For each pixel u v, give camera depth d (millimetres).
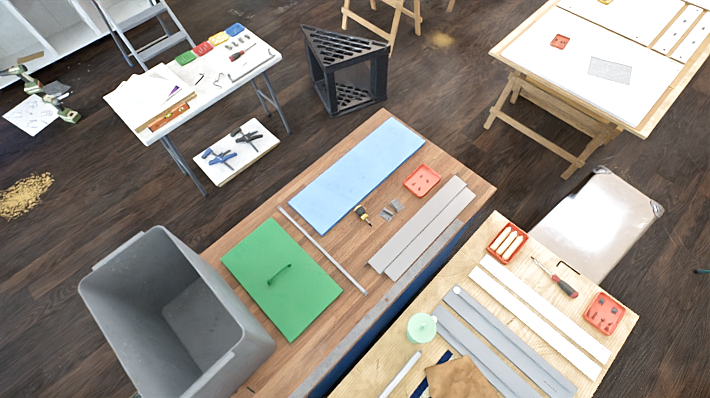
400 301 1600
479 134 2610
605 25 2075
